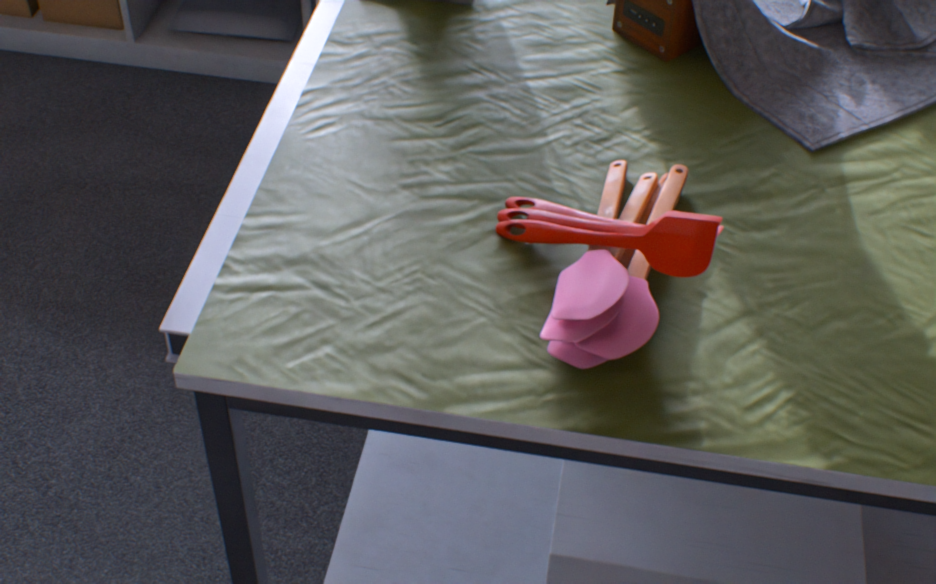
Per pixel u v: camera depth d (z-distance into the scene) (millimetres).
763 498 1480
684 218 1068
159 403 2196
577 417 1031
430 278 1150
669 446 1010
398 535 1731
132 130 2774
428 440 1854
